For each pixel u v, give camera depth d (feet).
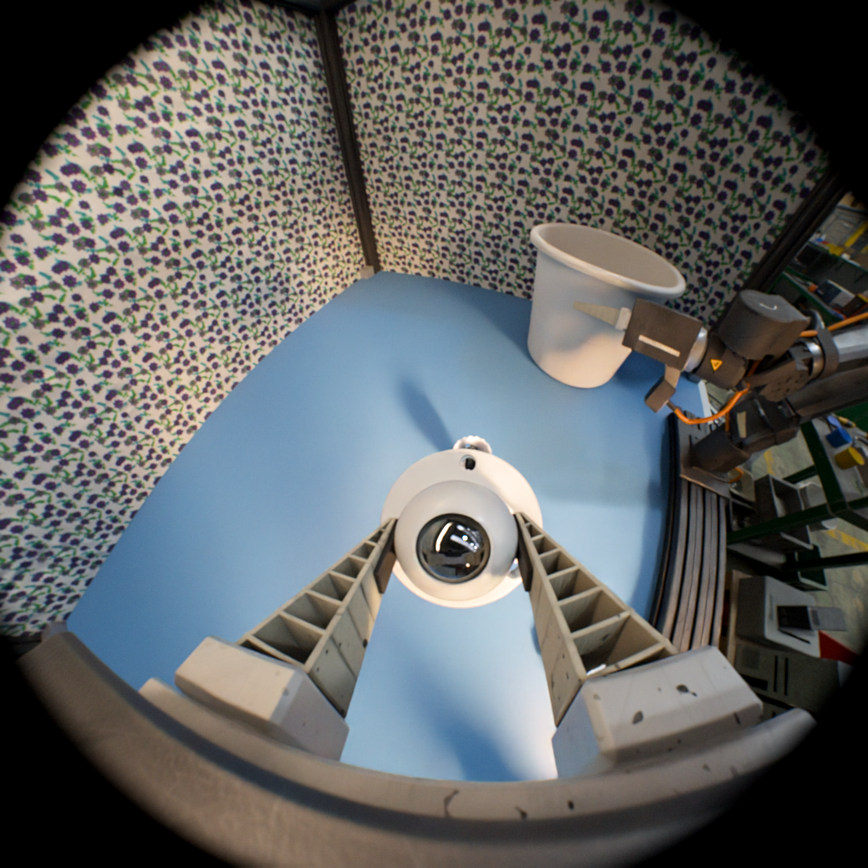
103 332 0.851
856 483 1.155
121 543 1.153
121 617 0.872
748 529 2.313
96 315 0.785
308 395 1.810
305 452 1.548
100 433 0.978
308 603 0.180
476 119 1.202
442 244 2.292
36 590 0.627
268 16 0.565
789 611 1.567
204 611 0.983
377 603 0.225
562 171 1.284
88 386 0.853
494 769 0.600
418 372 1.858
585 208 1.423
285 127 1.146
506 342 1.999
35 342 0.550
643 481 1.301
